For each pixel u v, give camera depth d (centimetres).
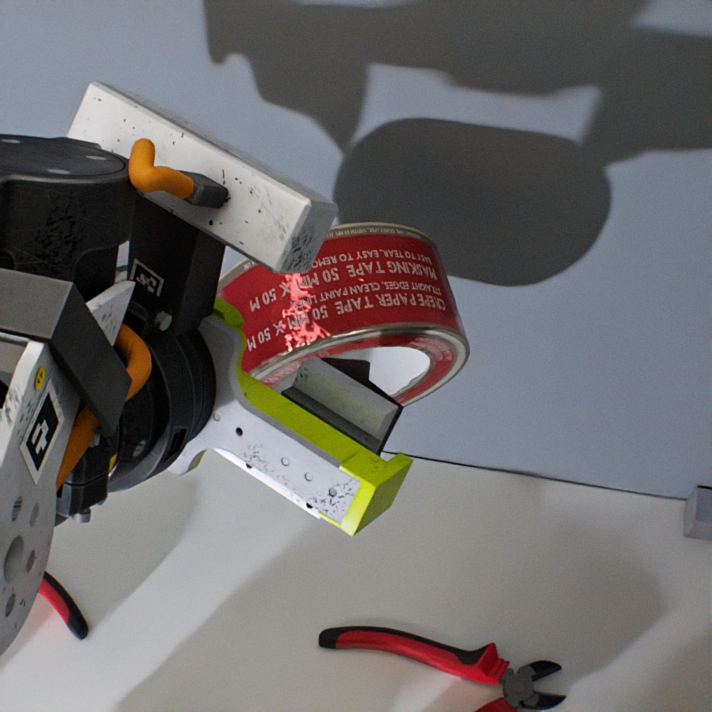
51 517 31.7
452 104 51.9
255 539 79.9
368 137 54.8
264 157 57.5
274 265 36.4
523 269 61.6
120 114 38.1
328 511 41.2
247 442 42.1
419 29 48.3
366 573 78.7
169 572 78.6
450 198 57.6
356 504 40.7
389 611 77.4
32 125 58.4
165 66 53.0
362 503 40.6
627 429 74.2
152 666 75.4
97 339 30.8
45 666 75.3
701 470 77.2
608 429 74.6
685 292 60.6
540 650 76.1
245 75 52.6
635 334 64.8
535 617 77.2
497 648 76.2
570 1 45.4
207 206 36.1
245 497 81.4
